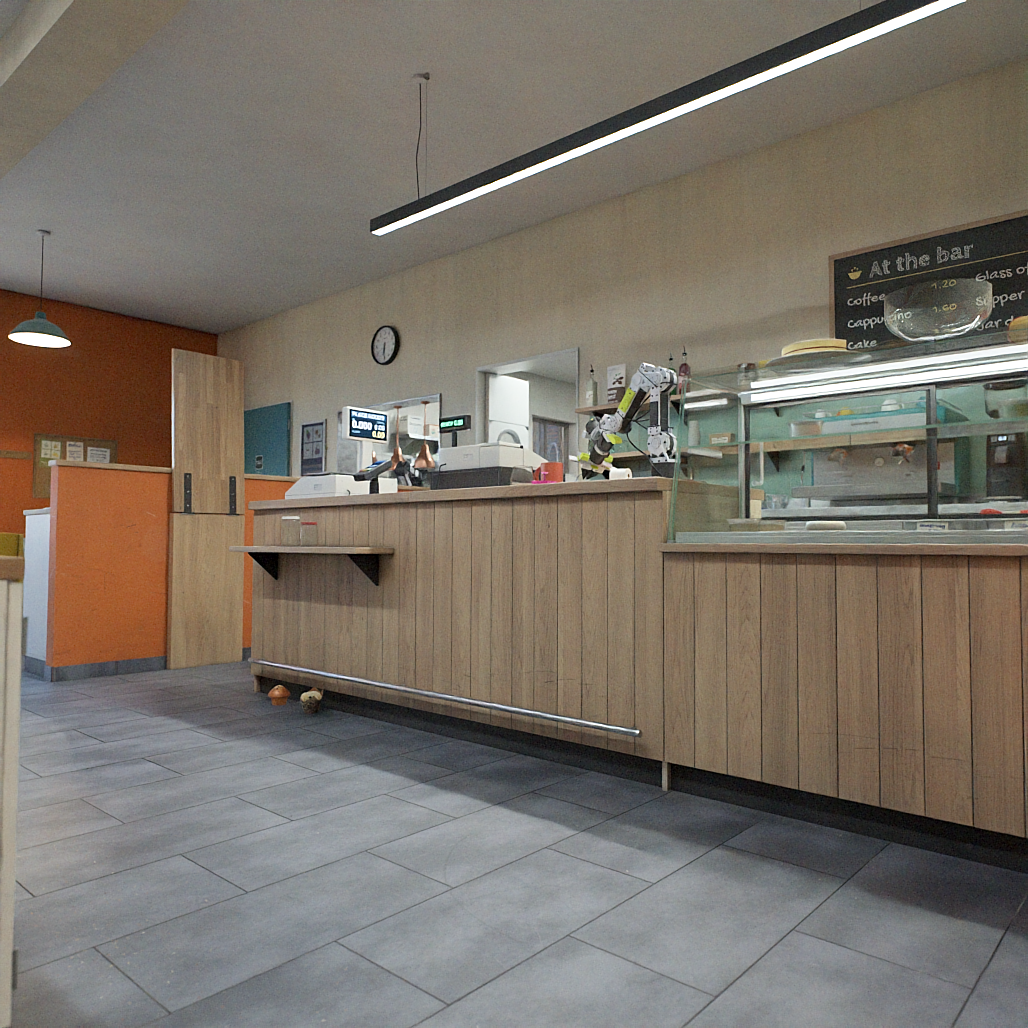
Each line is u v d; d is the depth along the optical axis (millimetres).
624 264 5325
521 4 3465
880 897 1630
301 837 1947
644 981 1312
